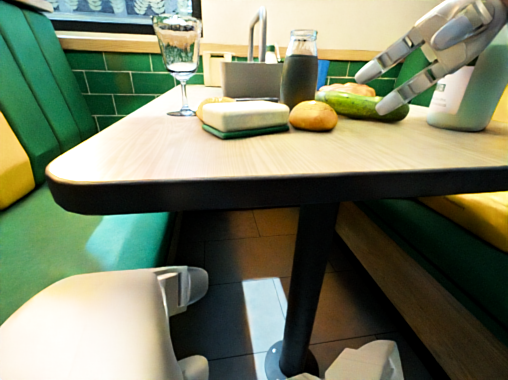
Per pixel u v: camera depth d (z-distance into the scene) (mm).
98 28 1094
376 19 1215
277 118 331
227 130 297
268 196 209
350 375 69
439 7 306
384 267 887
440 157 258
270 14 1134
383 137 331
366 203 897
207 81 1065
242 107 310
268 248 1254
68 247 538
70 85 1040
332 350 805
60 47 1021
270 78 651
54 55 970
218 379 721
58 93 949
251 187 202
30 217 648
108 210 191
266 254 1213
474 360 585
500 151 285
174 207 199
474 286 532
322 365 763
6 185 667
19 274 468
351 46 1253
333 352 799
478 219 599
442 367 671
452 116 381
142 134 310
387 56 358
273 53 828
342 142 302
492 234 571
